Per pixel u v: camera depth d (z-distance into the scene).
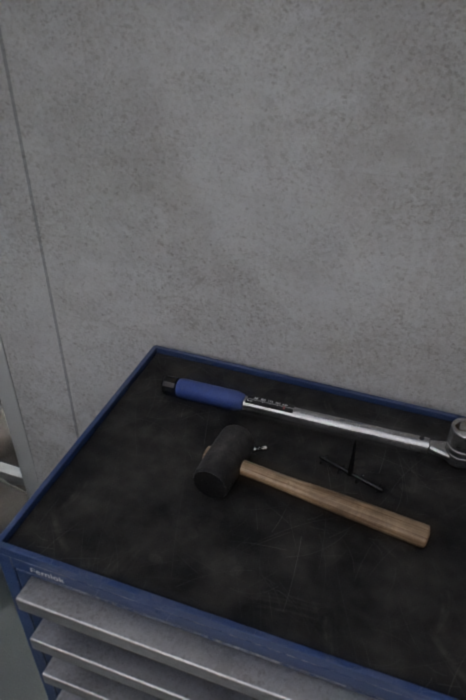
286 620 0.703
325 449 0.925
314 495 0.816
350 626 0.698
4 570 0.796
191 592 0.729
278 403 0.966
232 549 0.778
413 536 0.776
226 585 0.737
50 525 0.802
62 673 0.863
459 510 0.837
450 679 0.653
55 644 0.802
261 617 0.705
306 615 0.708
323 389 1.035
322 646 0.679
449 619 0.708
